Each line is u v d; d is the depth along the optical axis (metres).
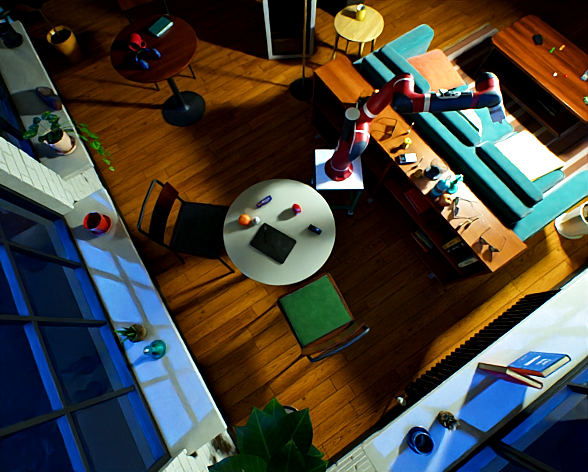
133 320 1.776
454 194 2.014
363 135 1.913
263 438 1.399
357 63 2.528
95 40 3.567
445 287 2.535
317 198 2.026
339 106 2.657
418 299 2.515
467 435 1.530
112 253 1.907
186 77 3.337
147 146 3.085
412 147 2.135
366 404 2.297
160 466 1.441
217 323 2.526
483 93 1.464
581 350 1.625
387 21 3.461
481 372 1.614
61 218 1.958
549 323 1.673
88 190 2.457
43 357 1.206
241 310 2.550
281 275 1.880
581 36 3.279
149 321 1.770
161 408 1.628
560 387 1.536
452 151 2.056
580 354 1.620
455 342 2.402
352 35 2.763
